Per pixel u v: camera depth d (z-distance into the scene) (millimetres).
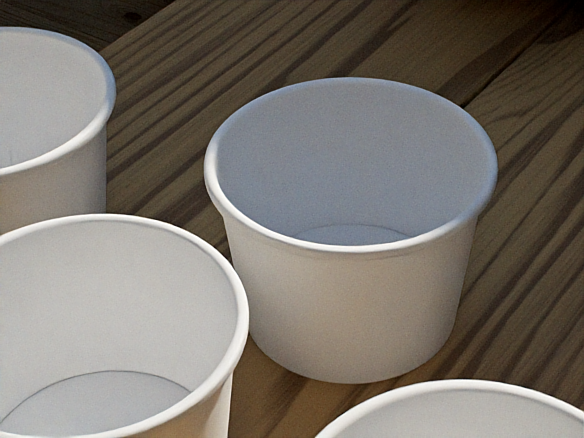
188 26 598
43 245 395
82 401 412
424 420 342
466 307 452
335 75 564
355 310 401
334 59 574
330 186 468
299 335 415
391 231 472
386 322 406
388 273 391
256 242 397
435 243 386
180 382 416
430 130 445
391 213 470
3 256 389
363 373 422
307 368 424
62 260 399
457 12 601
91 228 395
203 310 393
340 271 389
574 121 534
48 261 398
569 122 534
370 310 401
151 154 524
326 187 468
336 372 422
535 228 483
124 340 416
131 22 2371
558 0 607
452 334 442
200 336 399
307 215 471
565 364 430
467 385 338
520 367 429
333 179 467
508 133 529
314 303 401
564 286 459
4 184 419
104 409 409
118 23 2369
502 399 337
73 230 395
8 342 401
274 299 410
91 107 475
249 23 599
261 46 583
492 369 429
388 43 583
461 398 339
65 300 406
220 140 424
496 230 483
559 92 550
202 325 396
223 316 381
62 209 440
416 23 595
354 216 474
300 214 470
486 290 458
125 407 409
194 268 389
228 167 432
